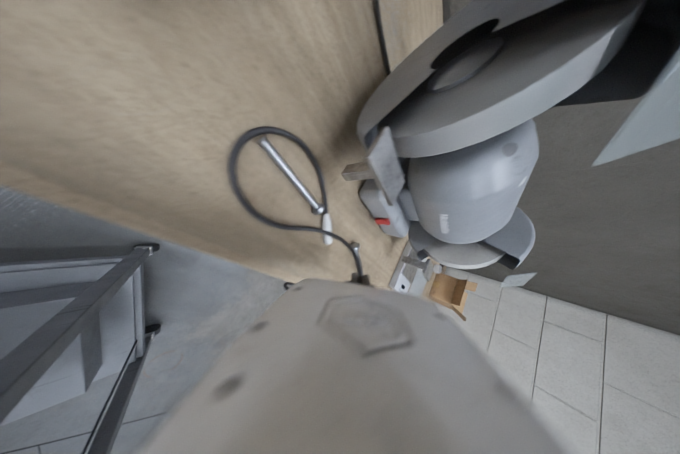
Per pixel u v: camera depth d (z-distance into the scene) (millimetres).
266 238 164
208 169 123
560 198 518
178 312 802
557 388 885
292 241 187
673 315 702
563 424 830
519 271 978
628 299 747
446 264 300
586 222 543
